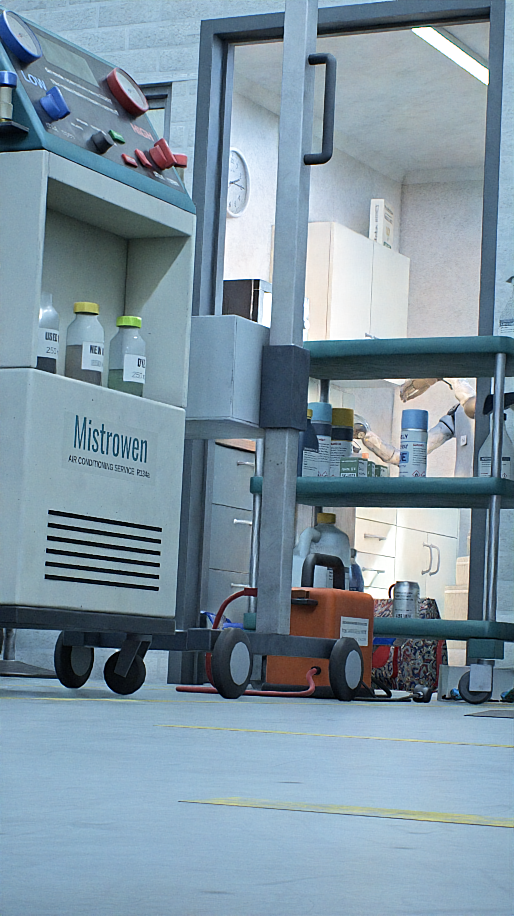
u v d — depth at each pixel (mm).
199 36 7151
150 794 918
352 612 4848
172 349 3823
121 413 3612
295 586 5322
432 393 10993
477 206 10993
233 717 2476
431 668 7958
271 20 7034
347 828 770
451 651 9193
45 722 1917
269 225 9838
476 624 5049
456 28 8659
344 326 9806
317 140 10290
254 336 4233
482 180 10996
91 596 3527
